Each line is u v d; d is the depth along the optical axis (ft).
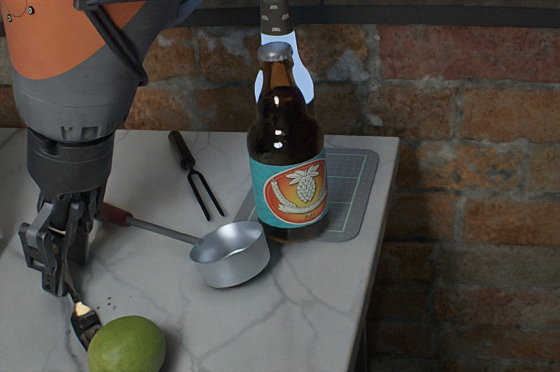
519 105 2.807
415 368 3.797
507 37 2.666
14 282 2.129
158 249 2.222
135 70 1.607
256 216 2.317
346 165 2.548
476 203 3.118
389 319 3.653
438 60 2.799
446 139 2.983
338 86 2.974
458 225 3.225
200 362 1.769
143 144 2.877
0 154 2.946
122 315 1.955
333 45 2.875
